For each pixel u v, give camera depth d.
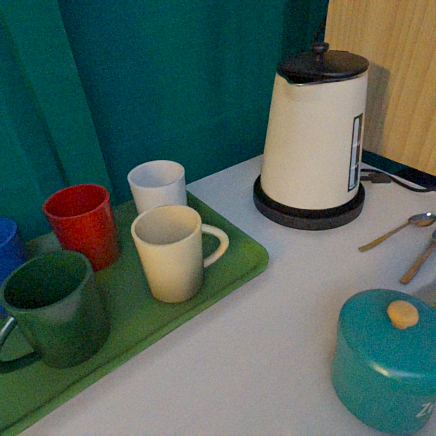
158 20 0.665
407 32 0.561
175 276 0.405
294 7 0.836
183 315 0.398
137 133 0.752
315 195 0.516
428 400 0.285
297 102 0.459
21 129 0.628
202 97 0.794
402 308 0.287
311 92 0.444
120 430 0.329
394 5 0.563
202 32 0.725
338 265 0.479
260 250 0.478
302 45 0.909
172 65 0.717
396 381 0.270
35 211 0.701
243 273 0.471
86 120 0.585
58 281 0.396
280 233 0.539
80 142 0.595
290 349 0.383
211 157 0.891
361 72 0.452
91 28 0.631
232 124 0.889
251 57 0.834
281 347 0.386
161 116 0.757
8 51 0.572
